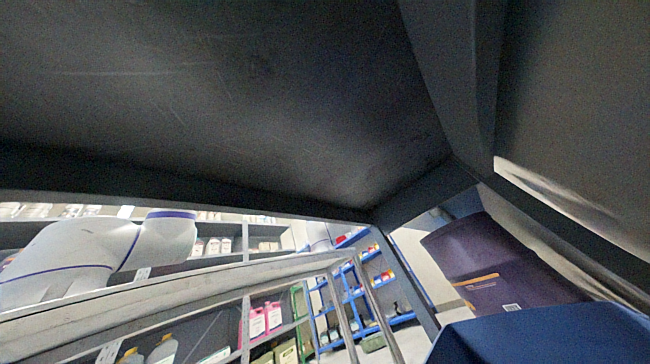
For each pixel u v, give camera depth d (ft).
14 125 0.737
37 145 0.791
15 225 5.190
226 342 6.810
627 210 1.295
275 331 6.794
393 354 3.023
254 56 0.751
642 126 0.812
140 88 0.727
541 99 0.977
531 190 2.032
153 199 0.897
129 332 2.245
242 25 0.678
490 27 0.608
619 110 0.807
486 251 2.670
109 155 0.876
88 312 1.585
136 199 0.866
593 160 1.096
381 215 2.561
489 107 0.940
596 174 1.175
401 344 6.978
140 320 2.323
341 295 12.836
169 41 0.658
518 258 2.556
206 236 8.346
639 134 0.843
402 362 2.953
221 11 0.642
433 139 1.715
